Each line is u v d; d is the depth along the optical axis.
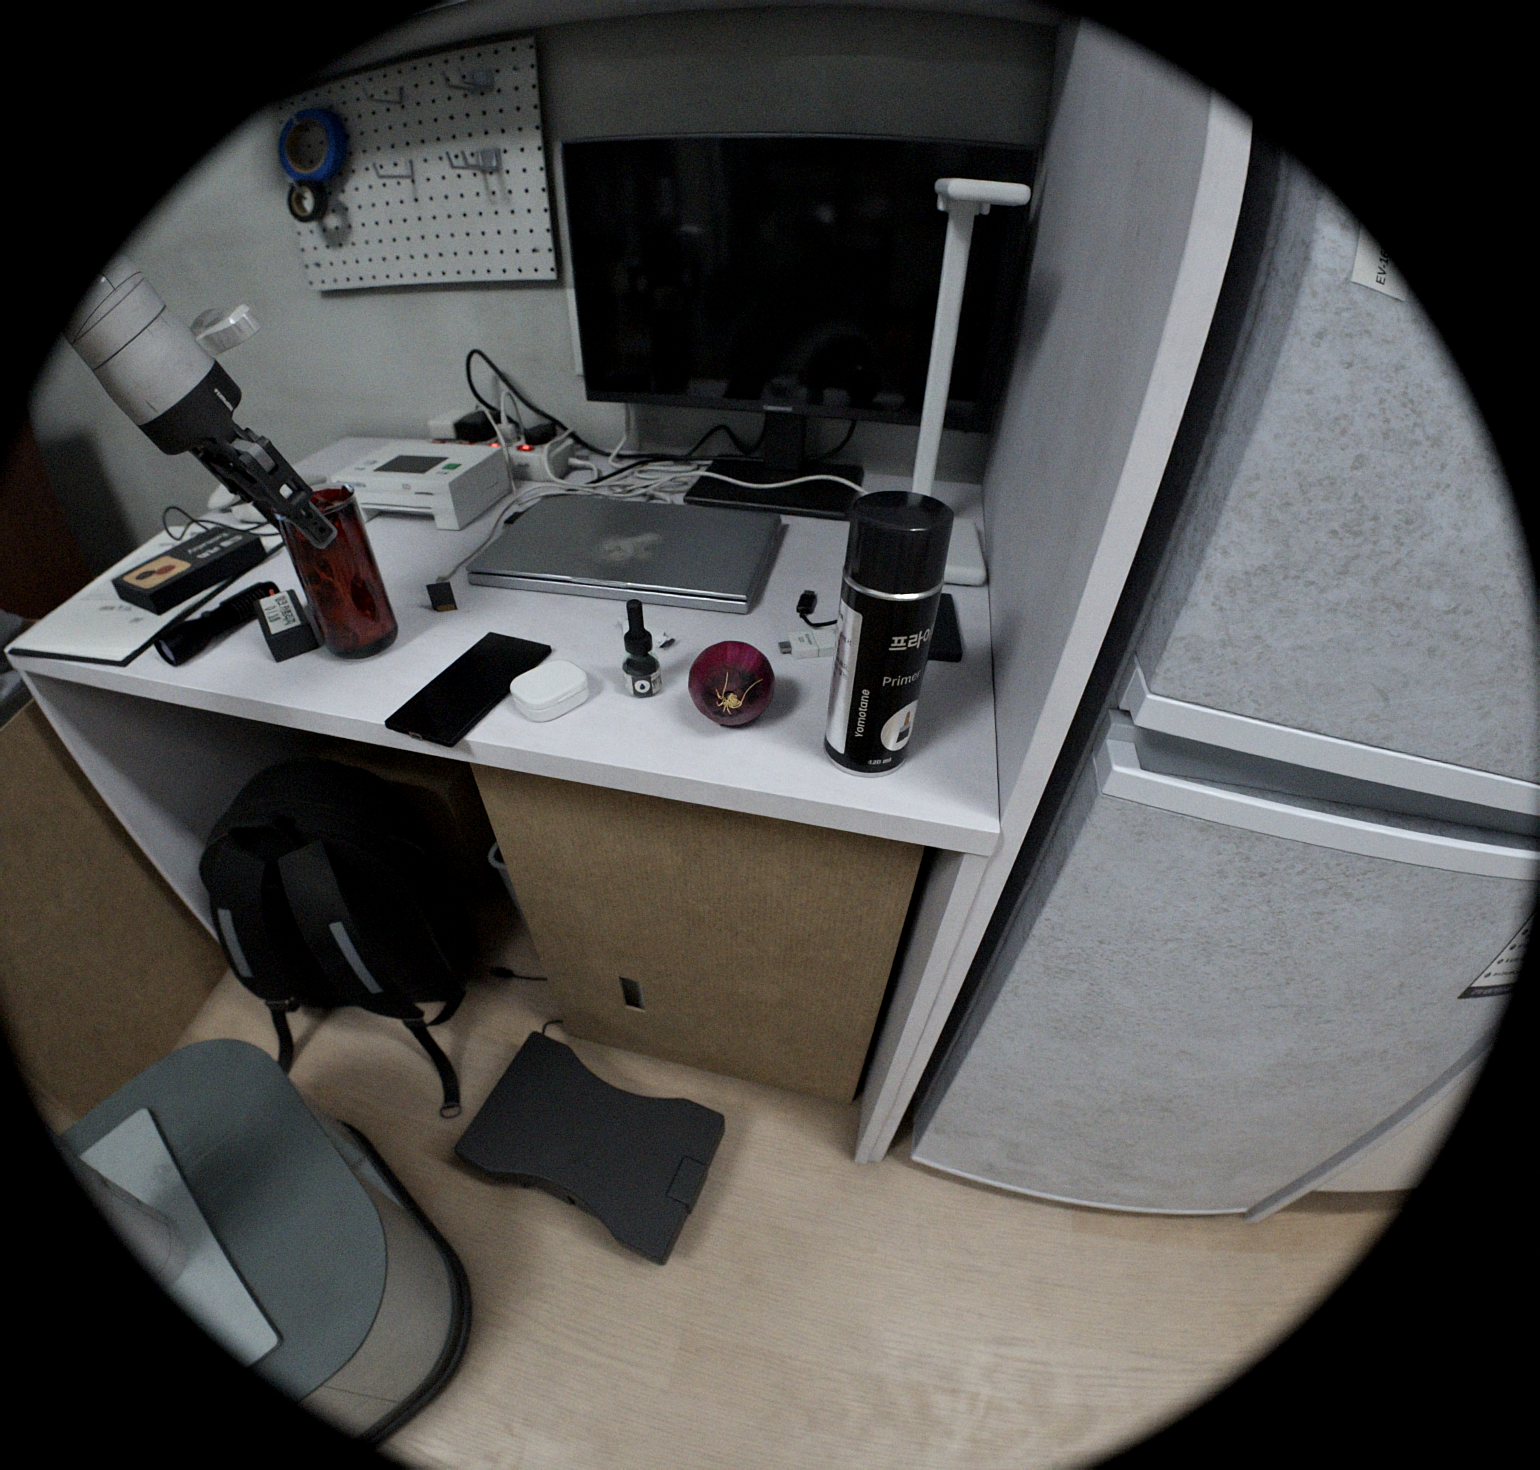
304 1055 1.087
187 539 0.853
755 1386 0.776
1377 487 0.290
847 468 0.994
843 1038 0.920
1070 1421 0.723
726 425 1.027
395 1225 0.718
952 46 0.665
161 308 0.396
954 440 0.965
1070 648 0.398
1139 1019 0.591
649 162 0.727
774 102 0.747
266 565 0.800
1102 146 0.421
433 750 0.582
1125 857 0.485
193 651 0.643
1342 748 0.375
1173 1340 0.785
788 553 0.817
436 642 0.668
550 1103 0.943
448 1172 0.965
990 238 0.704
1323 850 0.424
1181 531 0.381
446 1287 0.786
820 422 0.993
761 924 0.790
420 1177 0.956
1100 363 0.393
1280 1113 0.644
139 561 0.810
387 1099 1.042
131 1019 0.989
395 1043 1.113
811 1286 0.866
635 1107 0.943
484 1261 0.877
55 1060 0.836
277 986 0.982
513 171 0.835
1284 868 0.442
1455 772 0.358
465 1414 0.731
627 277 0.816
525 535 0.797
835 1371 0.789
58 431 1.310
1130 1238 0.895
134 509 1.413
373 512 0.893
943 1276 0.872
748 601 0.706
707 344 0.850
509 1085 0.961
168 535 0.867
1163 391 0.301
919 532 0.402
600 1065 1.099
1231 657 0.370
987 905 0.560
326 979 1.072
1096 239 0.428
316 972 1.057
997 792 0.521
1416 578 0.306
